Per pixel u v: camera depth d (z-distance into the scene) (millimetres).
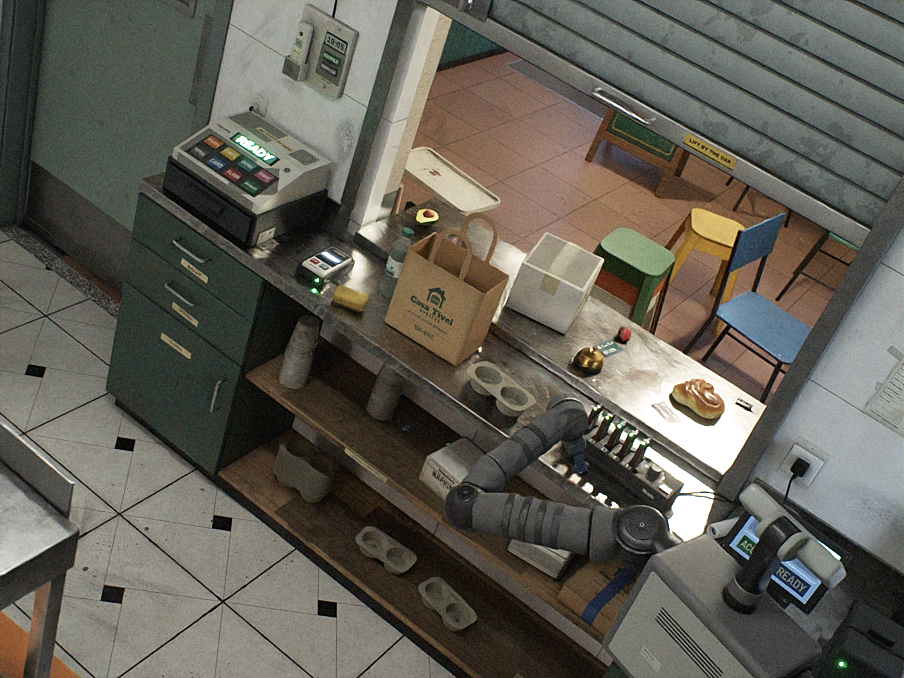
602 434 2987
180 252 3434
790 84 2611
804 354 2783
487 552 3196
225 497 3783
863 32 2482
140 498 3669
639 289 4629
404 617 3463
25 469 1471
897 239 2635
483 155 6439
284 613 3477
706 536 2276
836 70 2546
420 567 3646
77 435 3804
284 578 3586
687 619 2135
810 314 6095
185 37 3809
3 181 4448
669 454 3123
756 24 2608
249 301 3339
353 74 3335
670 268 4781
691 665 2145
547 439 2533
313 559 3664
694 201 6806
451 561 3708
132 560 3464
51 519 1441
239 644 3339
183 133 3965
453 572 3672
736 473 2999
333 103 3412
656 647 2206
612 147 7081
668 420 3187
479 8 2960
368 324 3183
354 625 3521
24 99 4306
